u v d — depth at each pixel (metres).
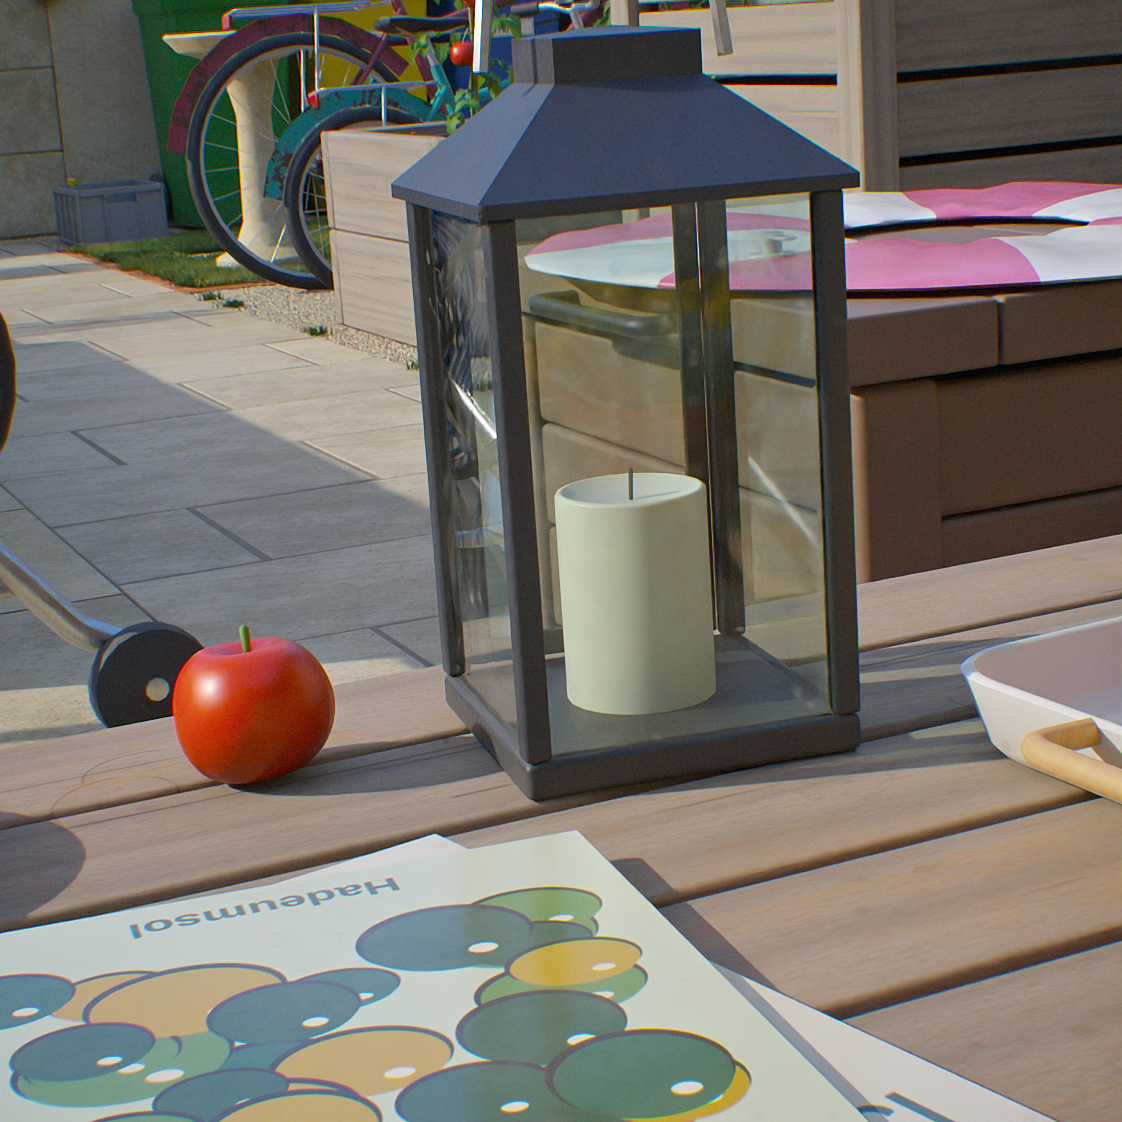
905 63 2.983
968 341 1.340
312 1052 0.568
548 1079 0.545
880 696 0.860
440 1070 0.554
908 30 2.975
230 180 7.962
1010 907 0.657
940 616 0.964
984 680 0.766
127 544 3.128
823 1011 0.602
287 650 0.795
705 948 0.643
